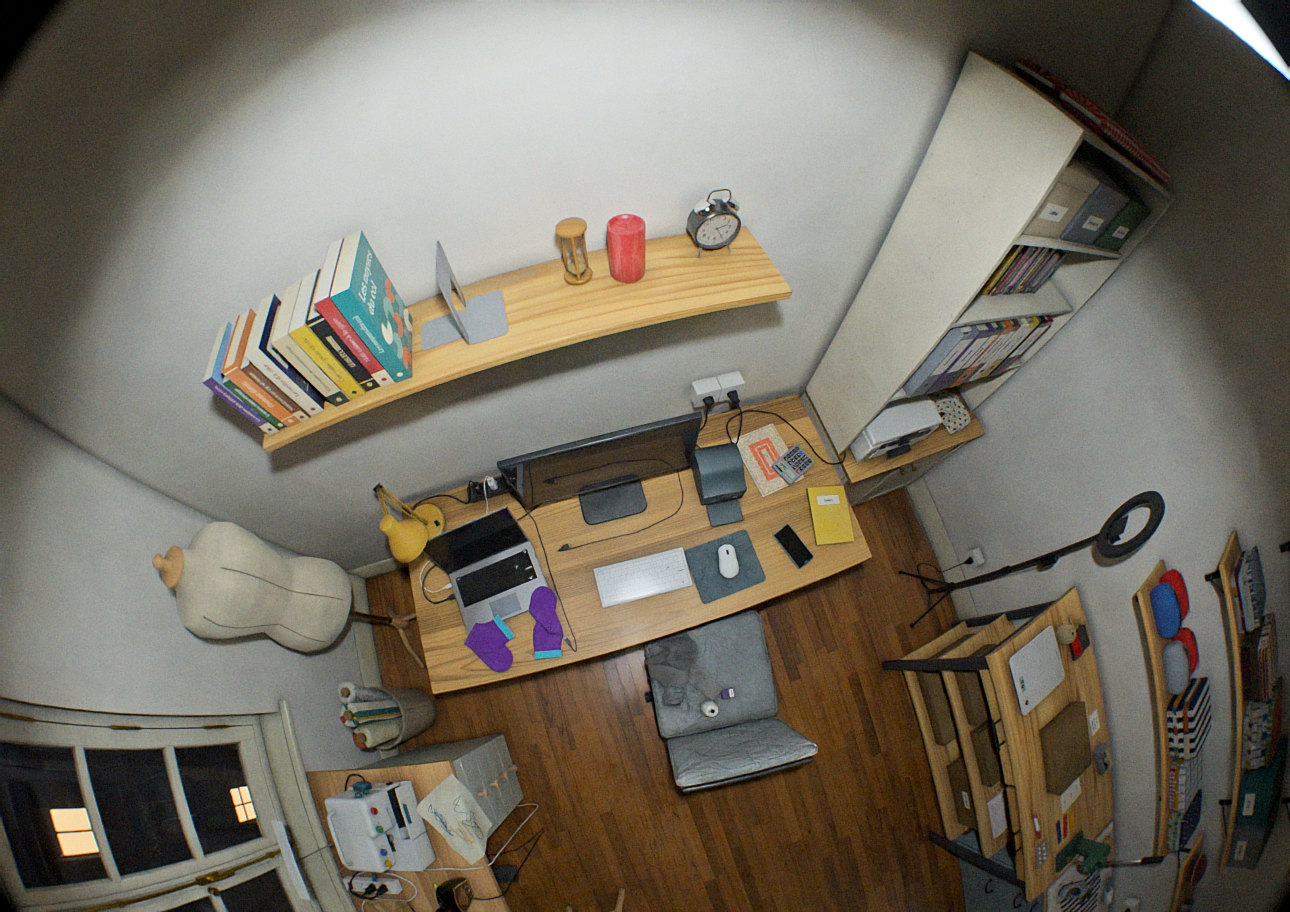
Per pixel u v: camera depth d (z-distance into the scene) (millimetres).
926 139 656
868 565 2161
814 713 1891
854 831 1639
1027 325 930
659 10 382
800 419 1629
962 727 1415
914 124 618
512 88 453
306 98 322
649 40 429
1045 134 382
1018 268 827
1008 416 1468
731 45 453
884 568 2153
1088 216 542
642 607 1378
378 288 592
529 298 762
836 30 423
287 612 1005
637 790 1764
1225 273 333
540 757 1816
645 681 1963
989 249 646
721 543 1451
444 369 705
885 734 1830
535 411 1288
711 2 376
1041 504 1377
